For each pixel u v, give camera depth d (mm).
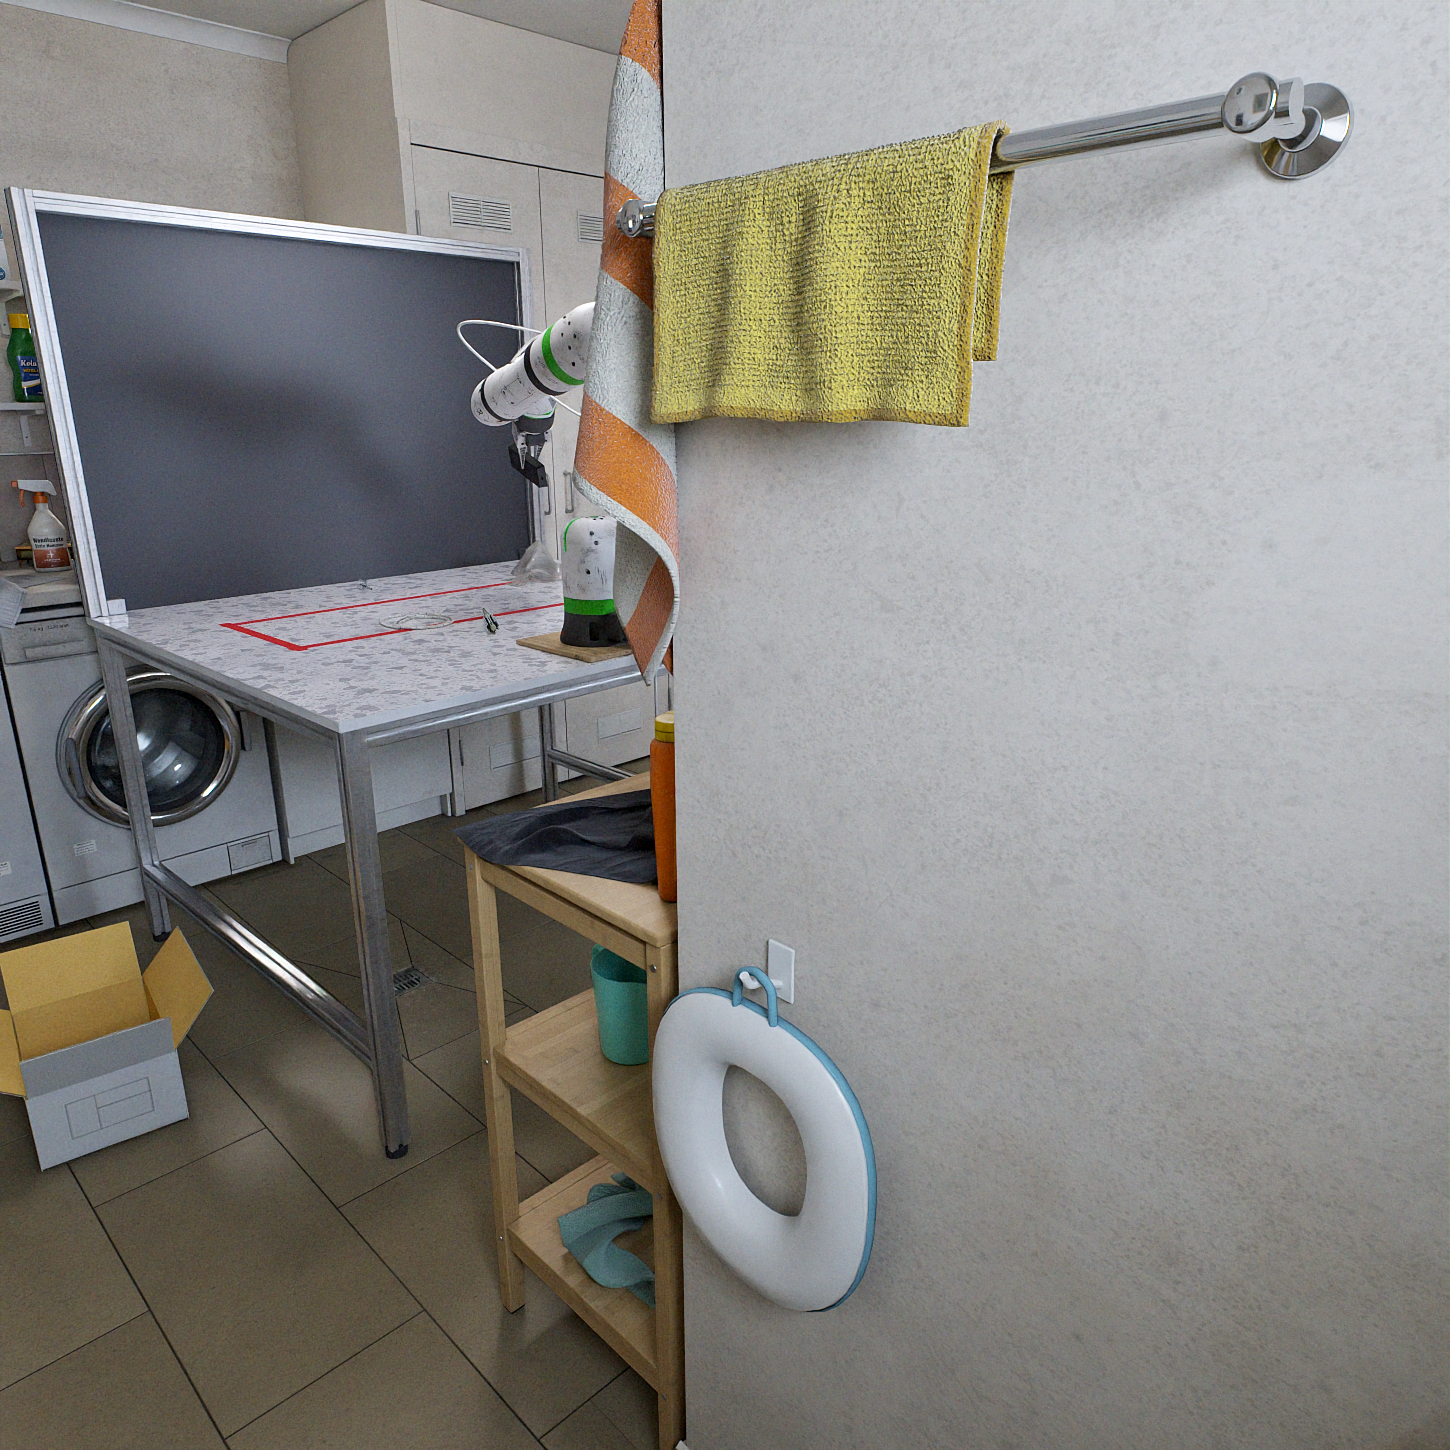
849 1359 1046
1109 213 633
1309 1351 698
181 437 2572
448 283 2992
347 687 1879
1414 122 521
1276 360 586
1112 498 669
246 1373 1527
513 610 2560
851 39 732
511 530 3317
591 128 3371
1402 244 535
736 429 887
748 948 1021
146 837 2669
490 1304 1642
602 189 3438
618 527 1055
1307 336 573
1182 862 688
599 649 2114
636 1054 1425
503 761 3643
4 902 2688
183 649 2167
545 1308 1634
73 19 2894
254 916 2875
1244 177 578
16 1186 1891
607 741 3963
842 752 880
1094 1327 821
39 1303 1647
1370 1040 628
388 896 2988
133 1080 1982
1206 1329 750
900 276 648
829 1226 934
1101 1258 802
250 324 2633
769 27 778
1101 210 636
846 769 881
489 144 3129
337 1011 2040
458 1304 1642
